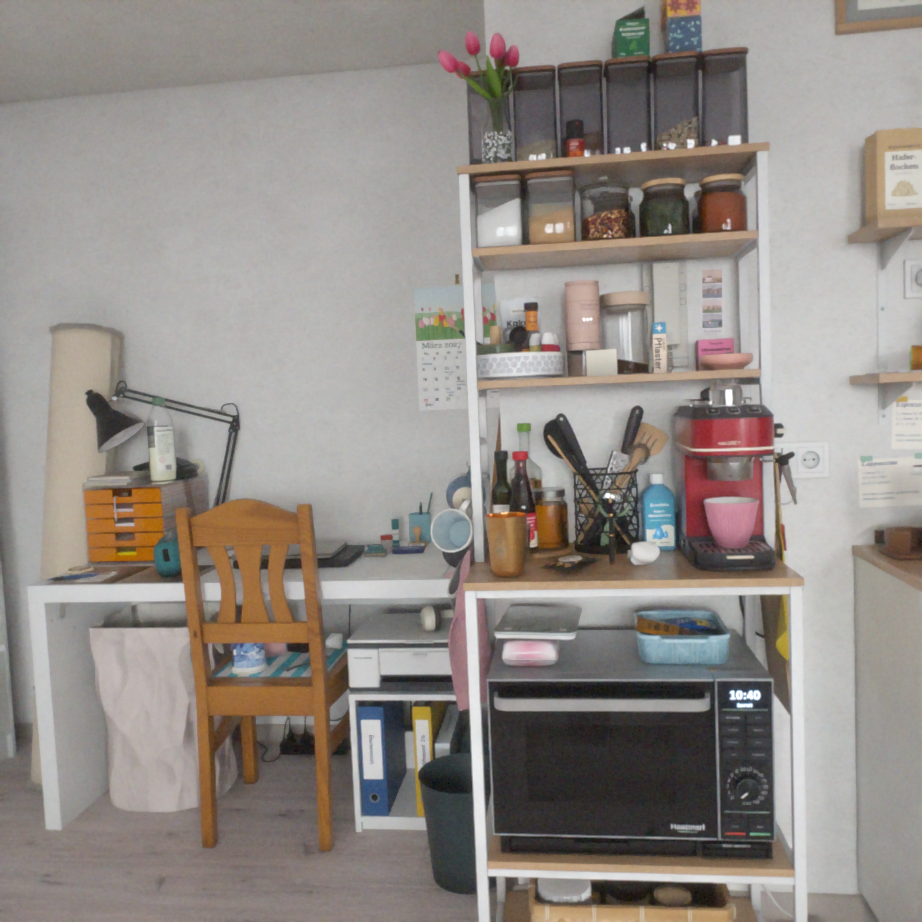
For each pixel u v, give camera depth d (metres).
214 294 3.016
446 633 2.421
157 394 3.069
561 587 1.531
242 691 2.334
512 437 1.945
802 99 1.815
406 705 3.038
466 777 2.263
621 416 1.911
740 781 1.512
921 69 1.782
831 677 1.895
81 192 3.050
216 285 3.012
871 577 1.761
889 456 1.846
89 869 2.275
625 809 1.554
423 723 2.371
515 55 1.729
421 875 2.178
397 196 2.909
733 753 1.520
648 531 1.780
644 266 1.862
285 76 2.927
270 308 2.994
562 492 1.795
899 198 1.706
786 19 1.807
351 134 2.914
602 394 1.913
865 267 1.824
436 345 2.919
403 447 2.971
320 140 2.928
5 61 2.701
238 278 3.000
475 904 2.043
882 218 1.711
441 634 2.413
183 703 2.558
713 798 1.532
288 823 2.479
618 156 1.646
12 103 3.058
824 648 1.893
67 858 2.337
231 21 2.490
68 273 3.078
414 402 2.954
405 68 2.875
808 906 1.926
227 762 2.704
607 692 1.542
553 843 1.584
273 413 3.020
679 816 1.542
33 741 2.777
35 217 3.078
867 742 1.819
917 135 1.696
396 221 2.916
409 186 2.902
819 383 1.853
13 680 3.225
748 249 1.708
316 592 2.260
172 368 3.055
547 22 1.869
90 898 2.139
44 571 2.810
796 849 1.515
